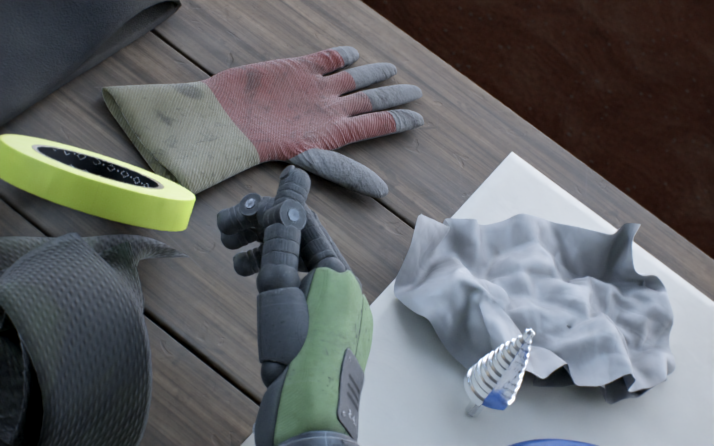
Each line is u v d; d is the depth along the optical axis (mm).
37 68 924
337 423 691
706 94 2905
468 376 862
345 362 707
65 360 683
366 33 1123
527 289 952
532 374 930
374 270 940
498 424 887
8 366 730
